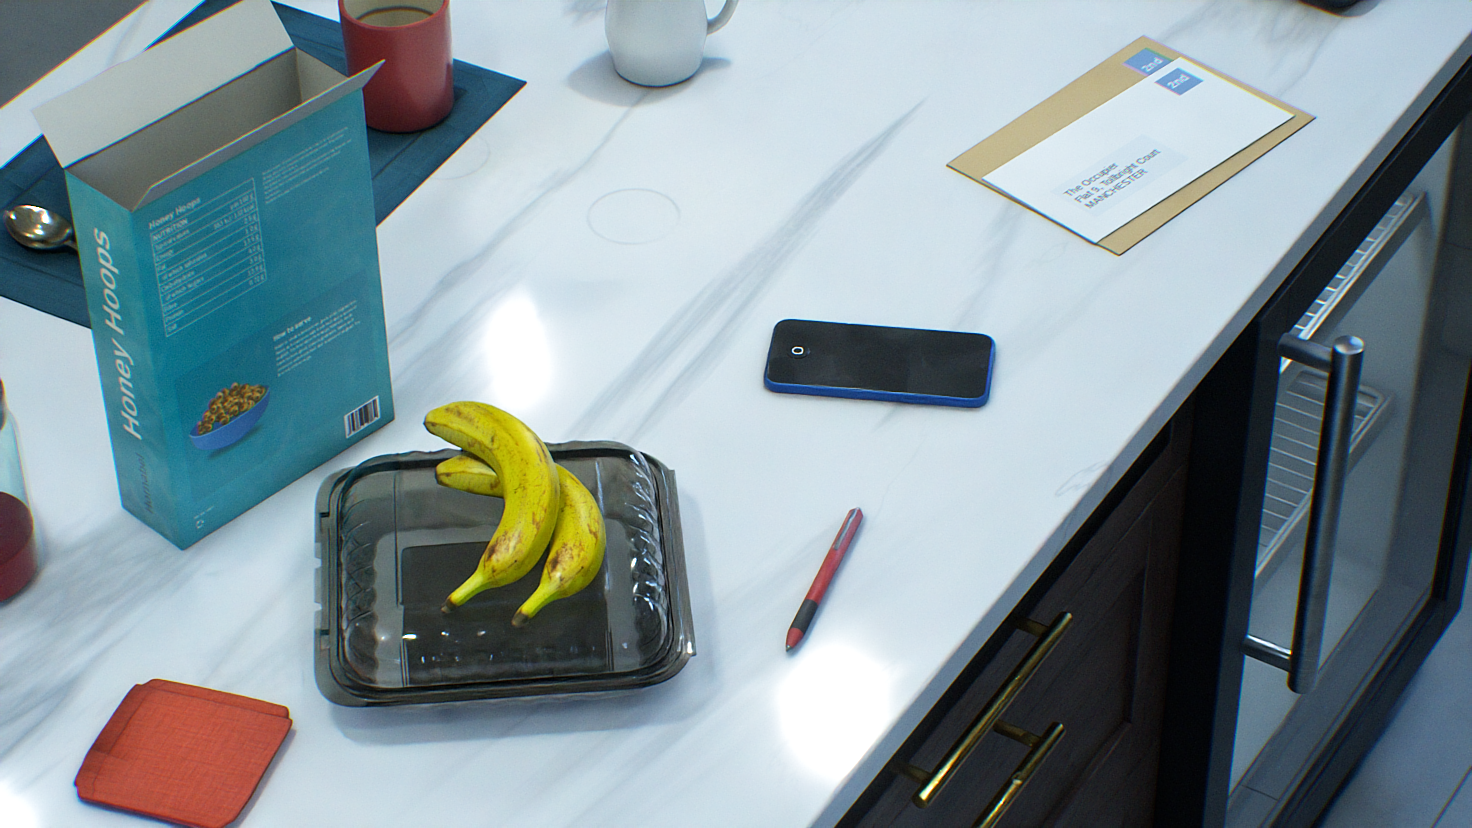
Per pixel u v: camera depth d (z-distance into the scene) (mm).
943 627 2139
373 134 2548
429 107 2536
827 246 2439
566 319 2381
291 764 2059
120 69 2091
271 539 2212
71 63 2628
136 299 2077
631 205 2480
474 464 2126
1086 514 2251
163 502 2190
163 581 2184
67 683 2115
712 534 2209
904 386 2306
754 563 2187
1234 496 2542
